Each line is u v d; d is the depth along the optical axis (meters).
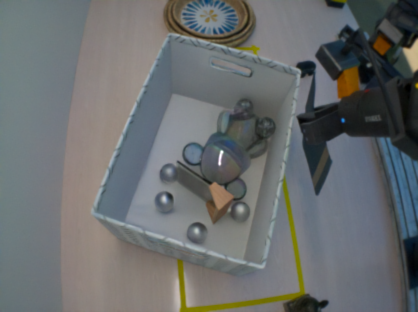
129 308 0.599
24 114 0.489
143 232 0.457
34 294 0.460
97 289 0.606
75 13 0.763
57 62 0.654
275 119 0.770
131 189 0.658
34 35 0.509
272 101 0.710
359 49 0.492
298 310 0.553
